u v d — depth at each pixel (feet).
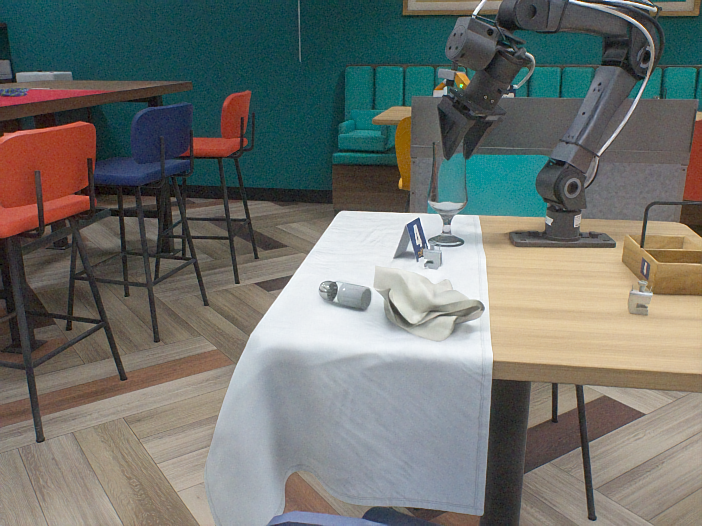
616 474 6.150
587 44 14.423
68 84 11.564
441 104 3.980
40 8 16.440
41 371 8.111
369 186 14.366
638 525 5.501
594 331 3.037
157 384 7.794
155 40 16.143
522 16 3.747
